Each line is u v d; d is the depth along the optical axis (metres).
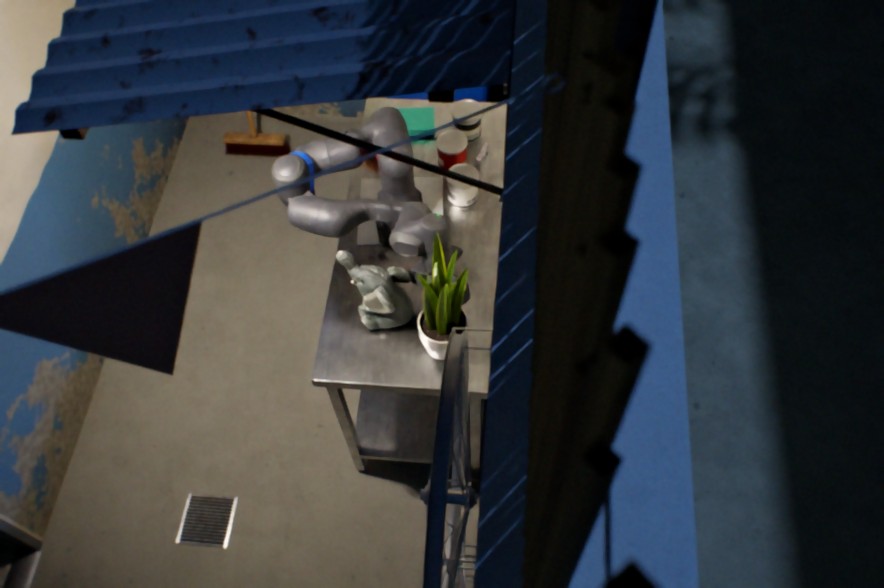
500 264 0.904
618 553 0.736
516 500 0.765
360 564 3.008
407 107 3.015
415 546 3.033
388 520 3.089
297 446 3.260
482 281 2.605
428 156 2.887
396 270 2.414
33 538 3.035
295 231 3.817
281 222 3.848
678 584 0.720
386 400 3.128
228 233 3.828
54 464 3.152
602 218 0.301
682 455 0.781
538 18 1.110
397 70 1.126
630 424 0.800
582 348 0.342
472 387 2.414
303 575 2.996
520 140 0.997
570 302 0.391
